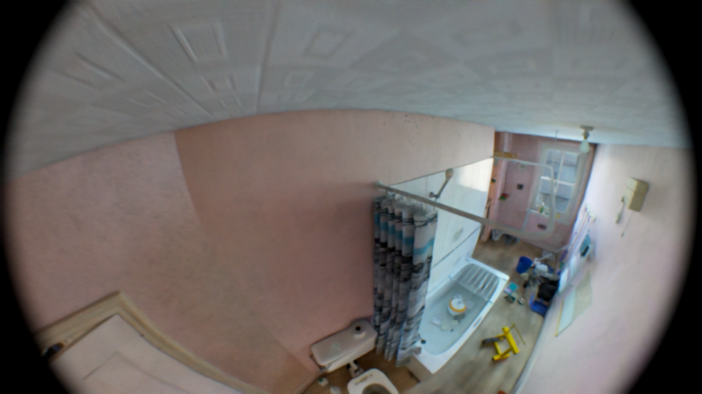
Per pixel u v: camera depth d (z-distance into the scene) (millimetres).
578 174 1696
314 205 726
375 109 717
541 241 2450
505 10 62
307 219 727
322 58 194
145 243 342
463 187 1403
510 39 98
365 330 1050
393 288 853
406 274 770
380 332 1131
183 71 126
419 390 999
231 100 297
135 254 311
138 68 78
